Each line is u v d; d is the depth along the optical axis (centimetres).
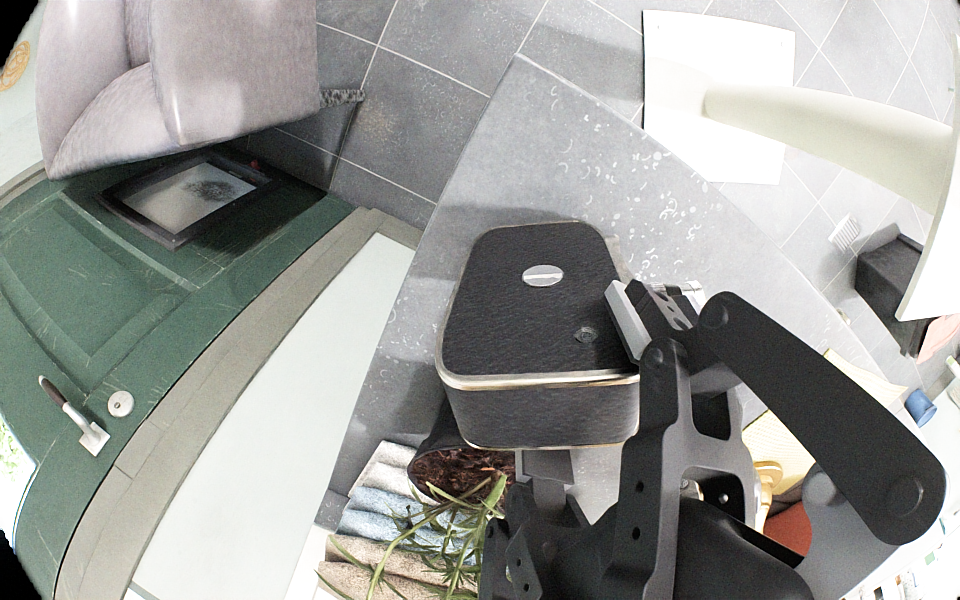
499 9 79.5
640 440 6.5
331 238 96.6
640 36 79.5
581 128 17.1
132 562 22.7
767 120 58.9
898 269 87.6
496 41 84.9
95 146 36.2
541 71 15.6
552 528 9.4
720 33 73.5
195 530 32.9
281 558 37.4
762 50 73.3
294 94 60.4
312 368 64.4
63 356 33.4
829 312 21.6
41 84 25.1
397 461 34.0
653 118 91.6
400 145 104.8
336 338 72.9
